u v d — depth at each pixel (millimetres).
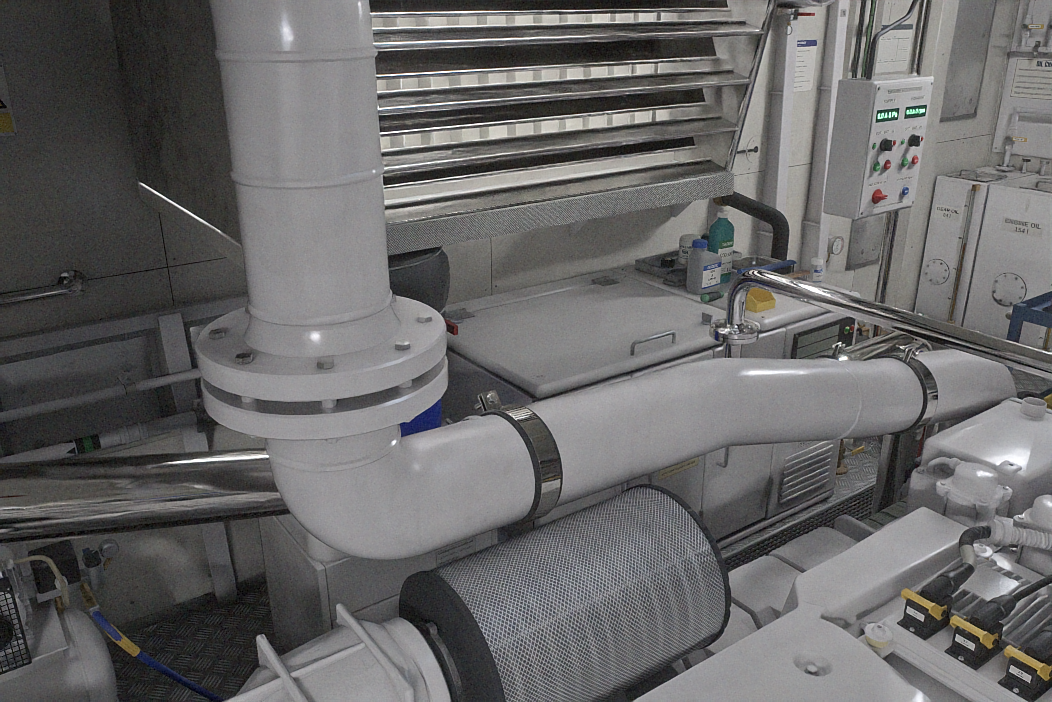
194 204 2047
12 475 1230
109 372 2554
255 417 1098
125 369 2581
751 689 1321
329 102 1034
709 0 2395
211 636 2653
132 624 2659
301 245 1083
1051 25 4496
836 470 3526
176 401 2613
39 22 2223
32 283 2393
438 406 2238
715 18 2478
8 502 1210
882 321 1729
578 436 1512
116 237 2481
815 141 4102
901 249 4630
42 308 2426
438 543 1364
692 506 2870
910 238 4619
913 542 1747
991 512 1829
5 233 2319
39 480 1242
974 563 1525
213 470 1387
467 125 2127
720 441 1758
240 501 1406
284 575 2354
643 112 2699
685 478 2804
